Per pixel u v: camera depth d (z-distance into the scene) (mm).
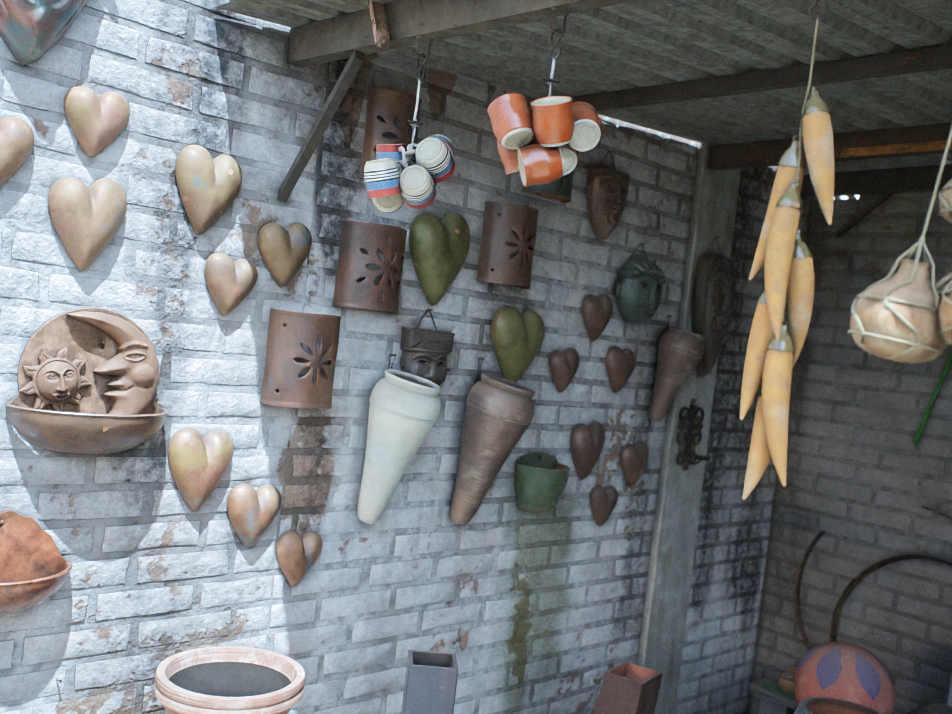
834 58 2642
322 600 2998
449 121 3160
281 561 2854
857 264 4619
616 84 3132
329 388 2834
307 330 2749
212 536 2711
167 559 2622
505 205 3269
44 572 2387
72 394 2363
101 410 2444
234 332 2694
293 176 2692
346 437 3001
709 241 4197
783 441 1526
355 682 3120
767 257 1526
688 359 3940
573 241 3634
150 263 2508
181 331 2584
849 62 2602
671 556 4240
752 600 4829
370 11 2380
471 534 3416
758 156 3951
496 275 3278
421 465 3221
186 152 2518
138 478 2542
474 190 3263
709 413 4334
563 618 3817
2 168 2197
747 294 4515
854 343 4605
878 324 1338
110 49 2382
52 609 2422
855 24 2379
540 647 3738
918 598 4312
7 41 2200
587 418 3795
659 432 4140
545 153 1917
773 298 1509
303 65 2727
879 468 4481
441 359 3160
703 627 4539
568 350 3651
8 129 2200
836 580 4601
